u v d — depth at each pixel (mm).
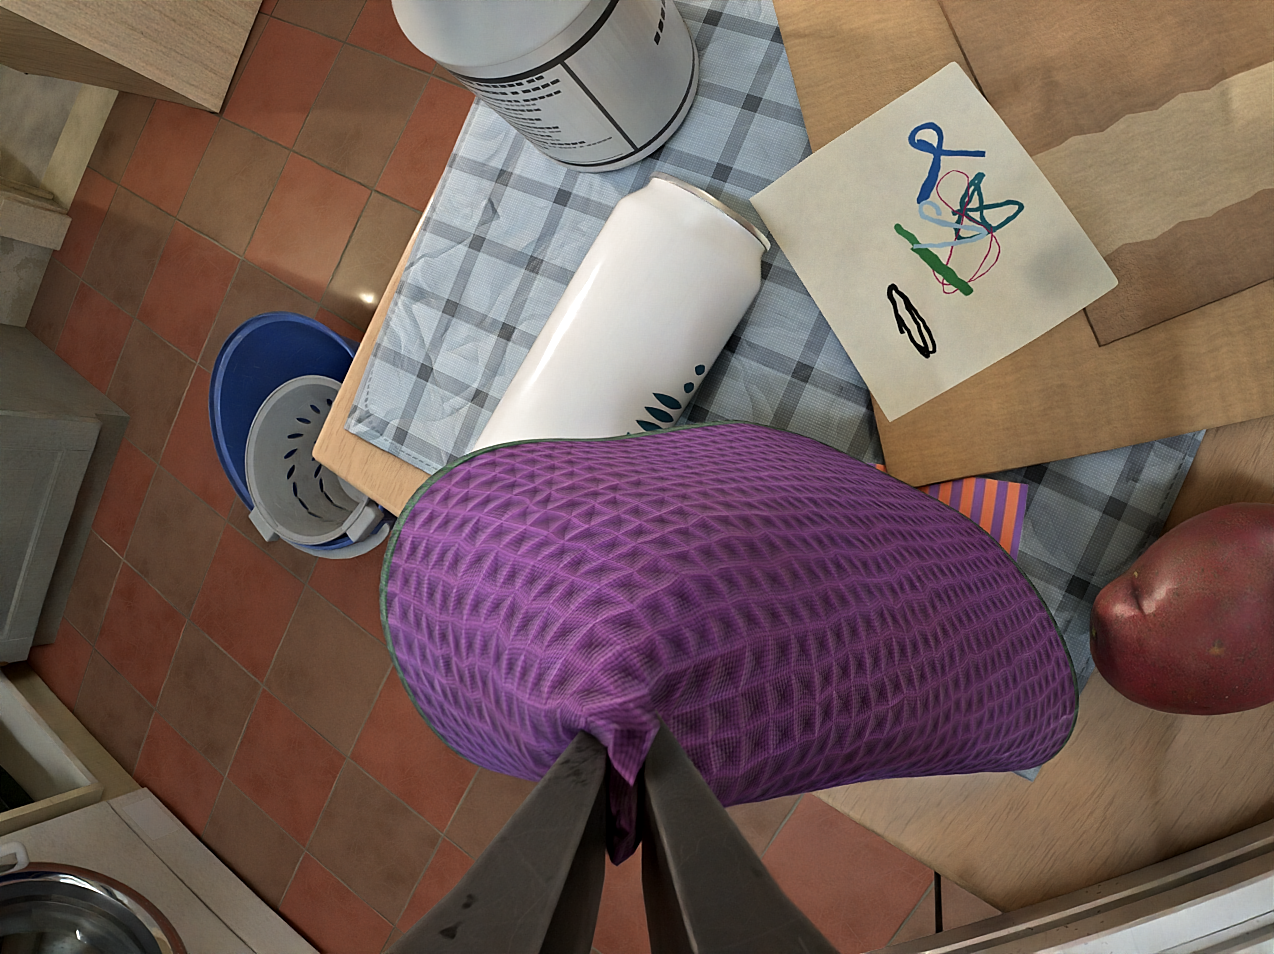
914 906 1078
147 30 1273
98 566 1594
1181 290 286
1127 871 298
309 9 1422
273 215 1439
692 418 357
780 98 343
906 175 323
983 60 307
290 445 1132
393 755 1351
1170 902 263
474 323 391
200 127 1507
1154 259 289
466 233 393
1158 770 296
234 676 1467
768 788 142
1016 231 308
